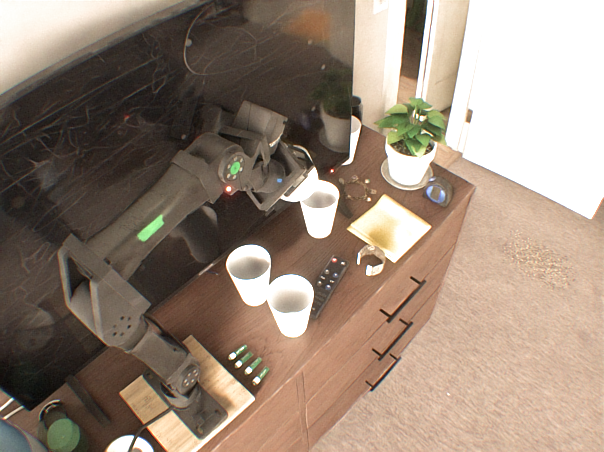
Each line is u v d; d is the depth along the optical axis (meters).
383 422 1.664
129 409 0.875
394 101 1.661
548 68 1.934
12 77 0.664
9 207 0.585
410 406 1.699
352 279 1.073
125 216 0.569
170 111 0.728
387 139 1.138
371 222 1.173
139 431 0.814
